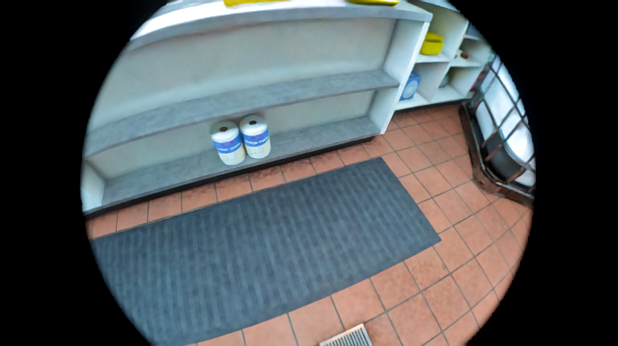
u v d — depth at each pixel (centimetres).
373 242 99.7
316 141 120.9
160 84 74.8
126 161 95.0
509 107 103.7
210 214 104.5
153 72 69.9
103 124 74.7
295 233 100.7
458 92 173.8
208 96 86.9
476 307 81.3
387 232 103.1
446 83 173.9
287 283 87.2
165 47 65.0
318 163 129.0
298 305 82.2
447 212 111.9
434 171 129.8
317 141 120.9
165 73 72.4
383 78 103.4
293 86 93.7
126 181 98.0
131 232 95.4
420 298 85.1
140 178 99.7
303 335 76.0
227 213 105.5
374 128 130.4
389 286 88.2
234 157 102.7
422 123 159.5
